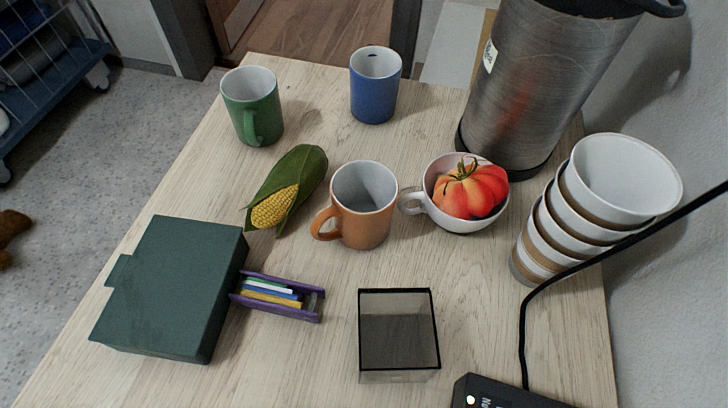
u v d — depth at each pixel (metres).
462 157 0.500
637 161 0.354
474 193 0.440
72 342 0.427
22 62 1.488
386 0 2.237
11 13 1.437
